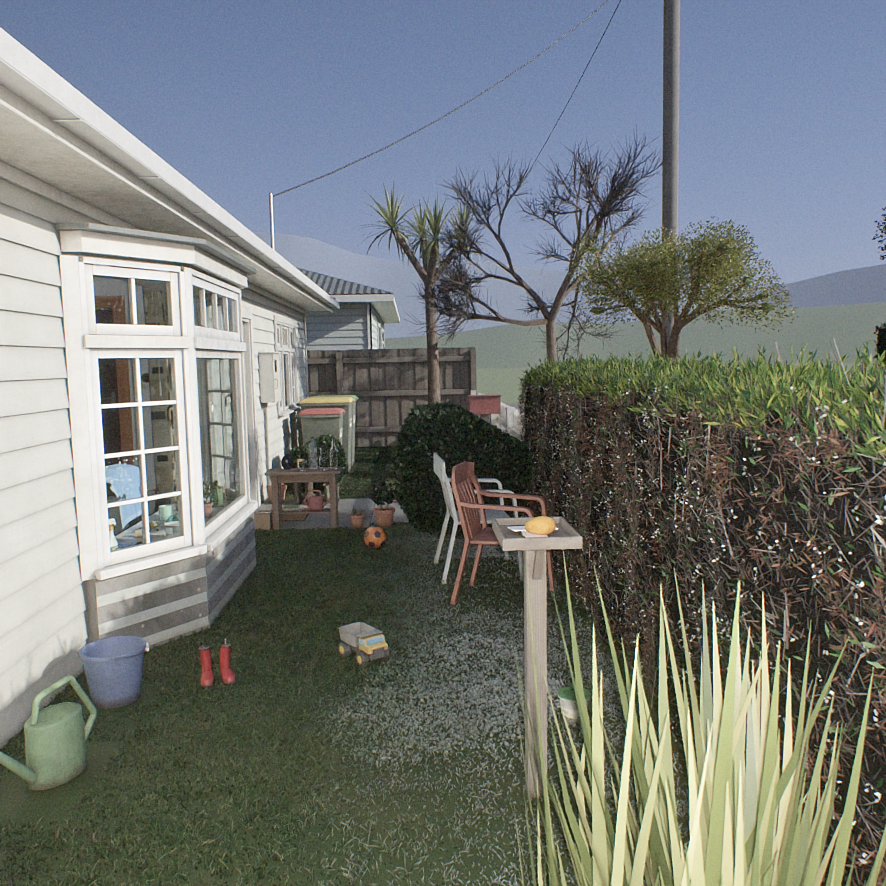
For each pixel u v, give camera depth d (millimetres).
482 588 5341
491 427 7124
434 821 2640
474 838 2541
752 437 2464
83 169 3455
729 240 6439
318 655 4169
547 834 1269
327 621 4688
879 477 1690
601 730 1634
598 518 4438
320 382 14097
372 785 2873
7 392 3336
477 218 11287
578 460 5045
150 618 4302
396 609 4871
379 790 2818
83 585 4061
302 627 4576
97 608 4042
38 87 2540
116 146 3231
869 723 1813
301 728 3335
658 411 3366
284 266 7487
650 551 3432
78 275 3896
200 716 3465
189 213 4648
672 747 3109
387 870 2366
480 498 5327
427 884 2320
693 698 1380
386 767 2999
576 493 4941
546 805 1257
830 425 1990
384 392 14103
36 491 3572
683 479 3053
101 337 3990
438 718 3405
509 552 6243
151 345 4232
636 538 3548
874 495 1858
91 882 2340
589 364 5318
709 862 1249
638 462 3643
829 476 2040
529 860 2423
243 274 5701
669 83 10976
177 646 4340
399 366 14123
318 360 13999
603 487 4304
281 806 2720
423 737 3211
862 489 1923
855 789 1349
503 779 2897
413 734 3253
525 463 6670
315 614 4824
